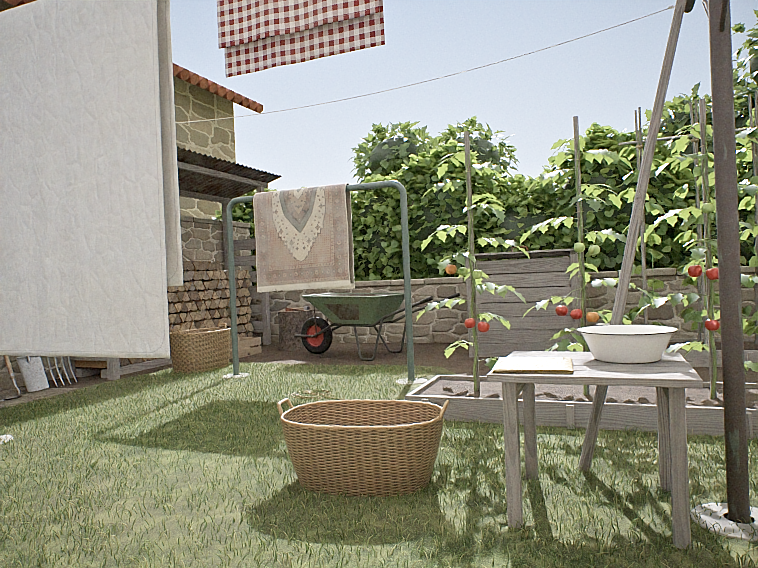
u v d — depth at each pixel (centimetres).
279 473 220.8
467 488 197.1
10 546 167.5
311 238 422.2
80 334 182.5
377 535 159.3
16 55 190.8
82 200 180.6
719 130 160.7
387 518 174.9
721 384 294.9
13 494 209.4
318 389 377.9
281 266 431.7
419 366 463.4
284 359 539.6
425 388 322.9
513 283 488.8
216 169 599.9
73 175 182.0
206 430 285.7
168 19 173.3
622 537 156.6
